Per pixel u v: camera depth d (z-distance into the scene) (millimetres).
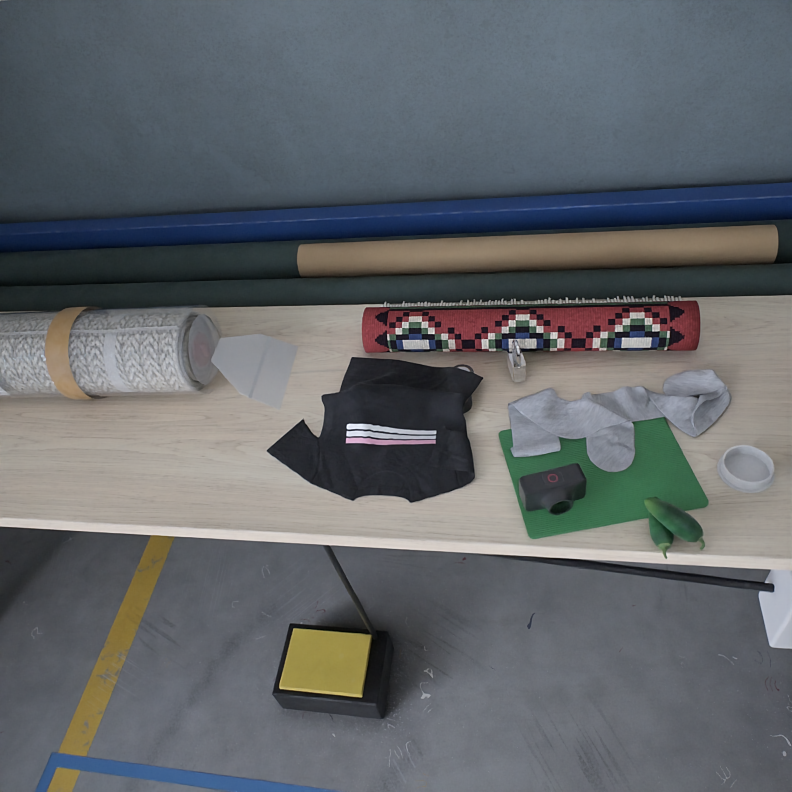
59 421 1367
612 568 1101
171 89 1596
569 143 1549
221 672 1793
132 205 1858
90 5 1482
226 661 1811
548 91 1471
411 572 1906
